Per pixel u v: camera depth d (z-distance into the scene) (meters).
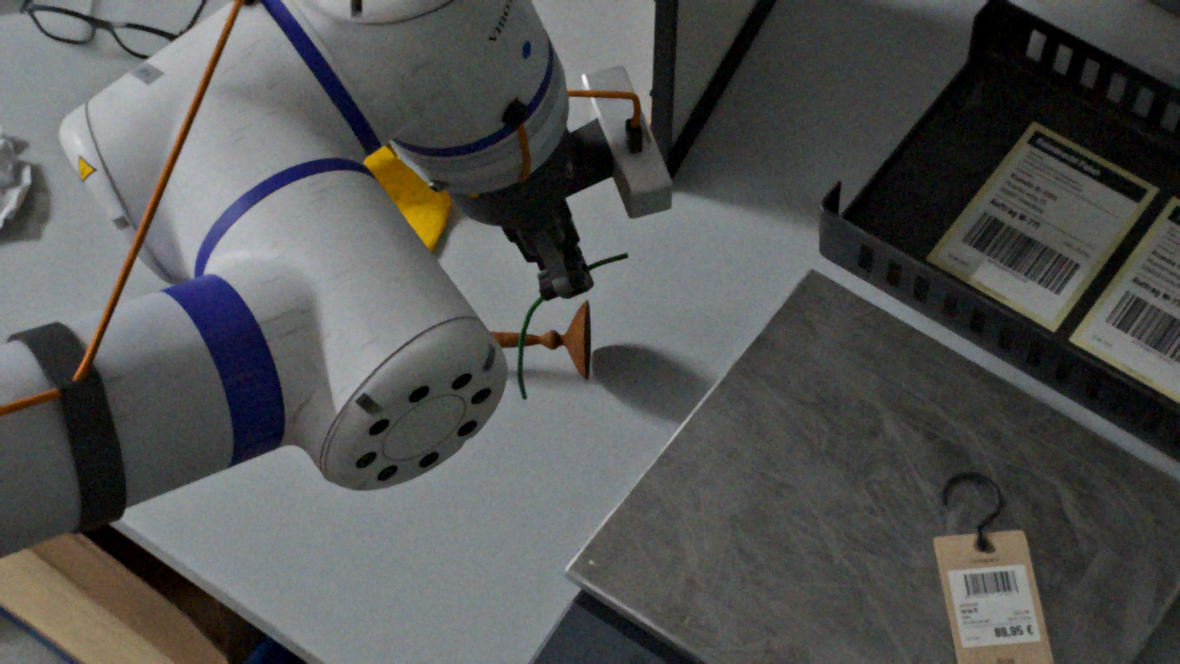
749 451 1.563
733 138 1.798
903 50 1.845
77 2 1.872
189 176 1.062
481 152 1.163
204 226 1.054
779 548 1.524
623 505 1.541
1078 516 1.537
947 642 1.488
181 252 1.075
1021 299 1.712
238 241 1.040
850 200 1.766
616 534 1.530
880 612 1.499
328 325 1.009
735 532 1.531
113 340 0.978
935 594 1.506
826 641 1.488
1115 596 1.505
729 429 1.572
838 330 1.615
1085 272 1.725
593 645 1.512
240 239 1.040
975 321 1.703
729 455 1.562
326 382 1.004
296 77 1.075
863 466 1.557
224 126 1.064
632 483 1.635
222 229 1.046
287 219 1.035
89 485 0.961
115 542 2.353
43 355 0.964
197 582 1.615
